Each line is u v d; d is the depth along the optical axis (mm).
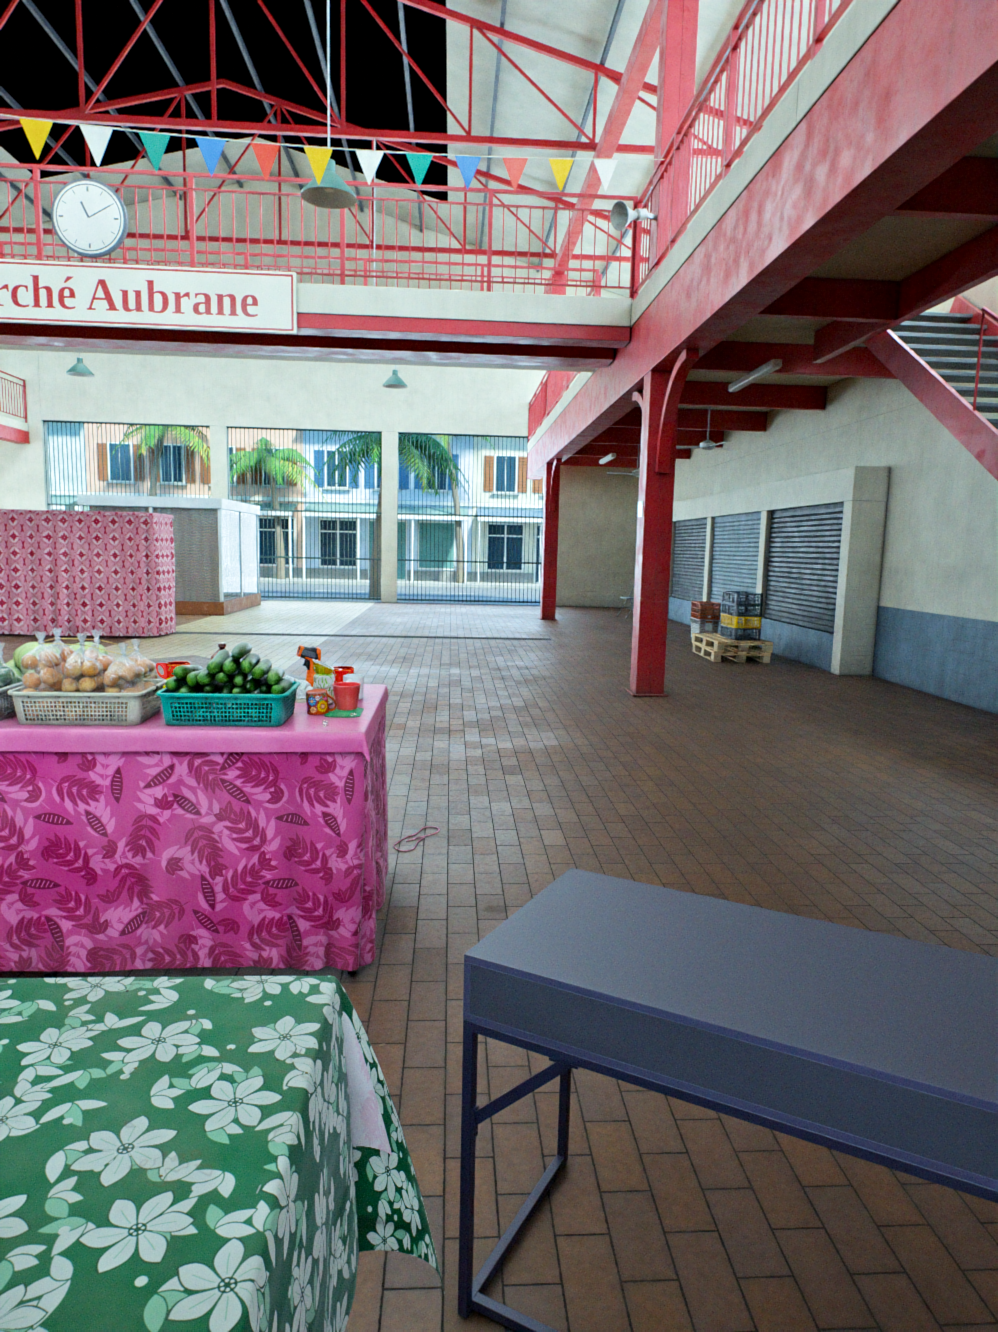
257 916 2909
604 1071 1459
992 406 7007
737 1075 1348
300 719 3030
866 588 10681
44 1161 963
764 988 1471
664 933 1673
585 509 22339
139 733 2798
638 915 1753
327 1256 1160
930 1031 1350
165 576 13244
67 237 8752
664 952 1594
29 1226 873
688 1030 1378
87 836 2838
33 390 21069
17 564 12667
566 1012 1480
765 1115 1334
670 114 8126
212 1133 1016
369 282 21212
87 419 21244
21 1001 1294
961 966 1568
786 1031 1340
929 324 8480
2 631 12776
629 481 22309
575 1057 1482
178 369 21215
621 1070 1444
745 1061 1339
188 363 21210
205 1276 819
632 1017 1422
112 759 2810
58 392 21112
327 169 7809
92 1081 1108
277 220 20876
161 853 2858
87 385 21132
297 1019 1264
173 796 2839
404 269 21222
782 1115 1321
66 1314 775
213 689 2931
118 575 12804
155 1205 904
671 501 8644
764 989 1467
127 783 2825
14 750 2774
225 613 17321
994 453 6434
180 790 2839
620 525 22456
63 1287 803
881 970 1545
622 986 1466
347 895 2911
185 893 2880
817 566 11657
